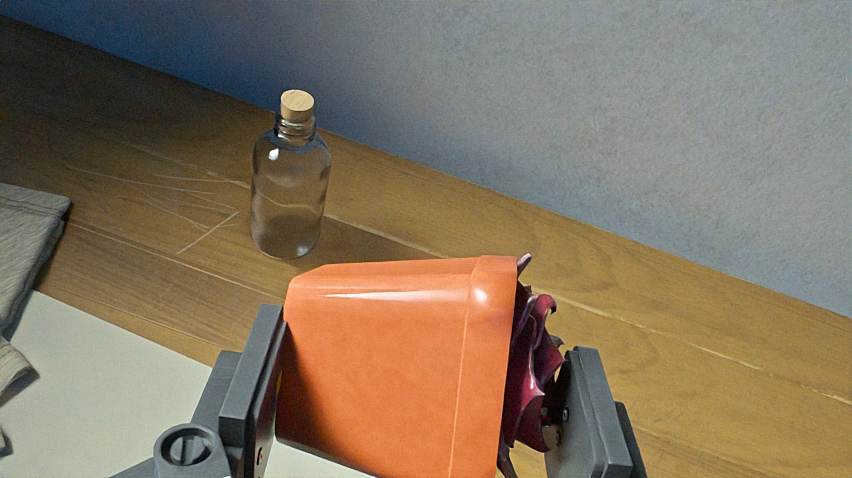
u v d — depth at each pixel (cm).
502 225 45.1
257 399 14.2
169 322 35.7
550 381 17.3
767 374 42.3
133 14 47.5
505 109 45.1
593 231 46.6
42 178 39.6
